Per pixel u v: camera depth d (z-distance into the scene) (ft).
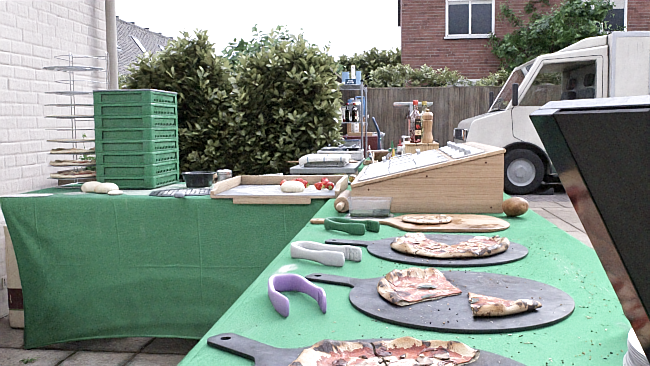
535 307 3.336
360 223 6.161
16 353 9.820
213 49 22.212
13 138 12.327
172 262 9.380
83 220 9.423
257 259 9.226
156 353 9.828
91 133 15.543
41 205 9.452
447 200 7.266
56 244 9.541
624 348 2.840
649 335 1.515
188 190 10.115
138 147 10.377
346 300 3.698
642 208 1.266
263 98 21.303
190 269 9.365
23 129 12.683
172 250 9.344
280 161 21.414
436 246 5.093
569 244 5.314
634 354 2.091
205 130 21.225
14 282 10.903
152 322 9.578
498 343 2.937
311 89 20.713
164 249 9.356
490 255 4.792
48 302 9.762
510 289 3.799
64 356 9.689
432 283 3.889
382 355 2.663
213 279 9.343
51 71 13.728
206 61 21.291
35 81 13.110
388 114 42.771
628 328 3.116
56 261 9.607
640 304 1.472
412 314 3.325
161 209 9.254
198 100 21.422
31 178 12.973
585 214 1.468
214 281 9.345
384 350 2.725
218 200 9.145
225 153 21.801
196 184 10.649
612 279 1.524
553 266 4.504
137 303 9.564
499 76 44.726
